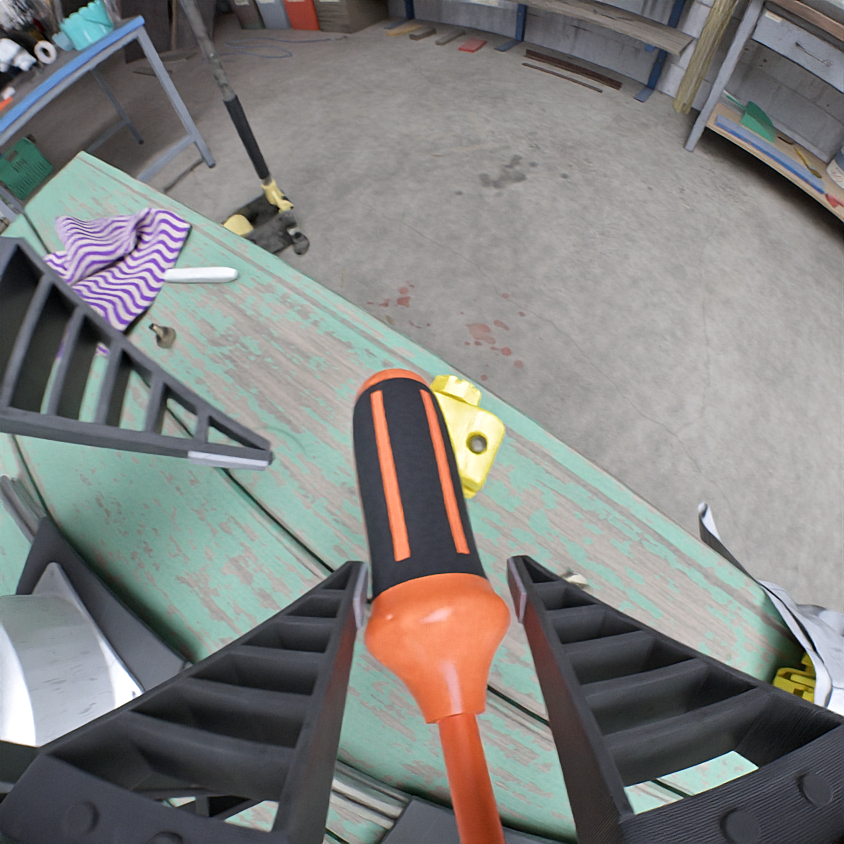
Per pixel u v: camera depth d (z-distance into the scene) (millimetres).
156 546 242
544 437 249
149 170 1272
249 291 304
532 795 174
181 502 251
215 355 287
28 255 55
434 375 268
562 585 76
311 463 254
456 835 149
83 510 254
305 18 2017
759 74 1125
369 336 281
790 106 1132
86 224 315
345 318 288
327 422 263
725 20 987
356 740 195
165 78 1044
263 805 178
